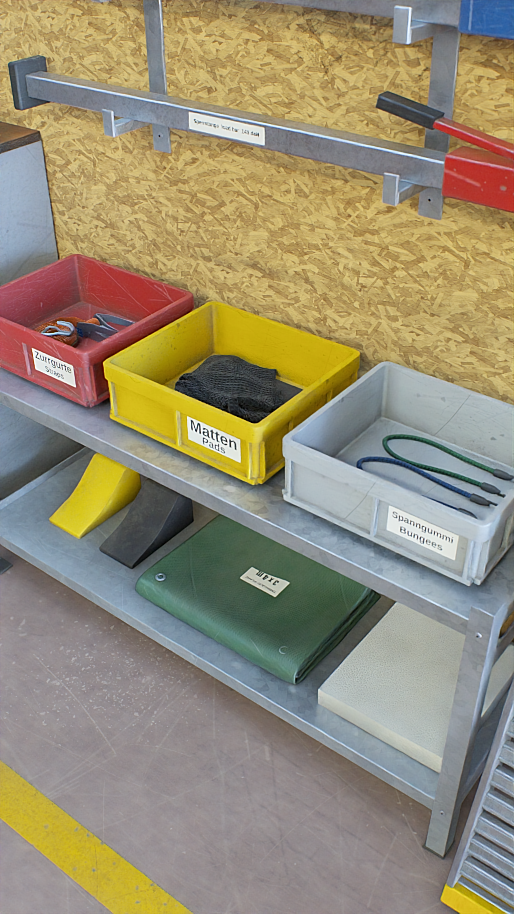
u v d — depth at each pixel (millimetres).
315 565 1849
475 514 1373
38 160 1911
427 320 1520
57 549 1964
